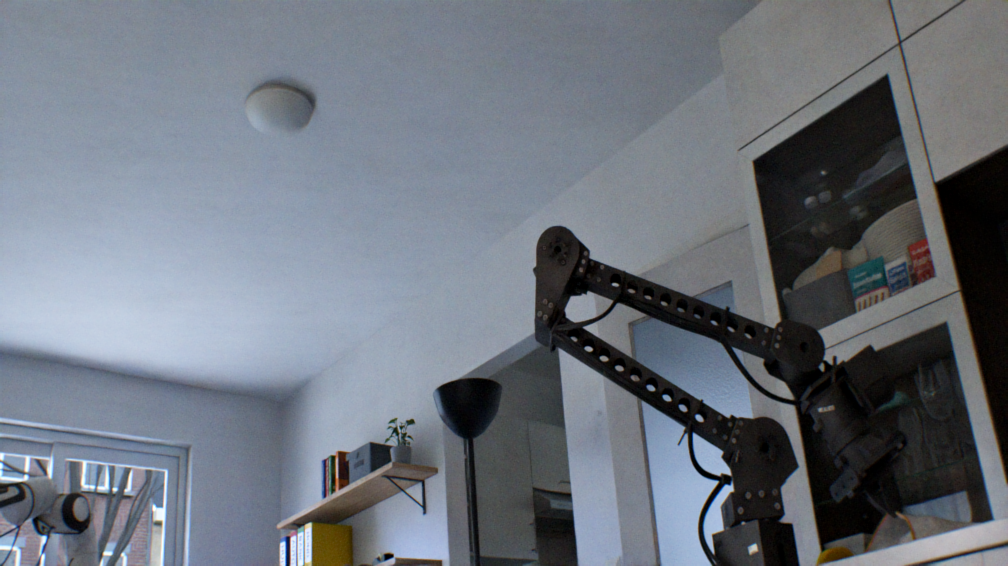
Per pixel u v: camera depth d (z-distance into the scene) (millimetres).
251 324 5358
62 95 3488
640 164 4038
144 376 5868
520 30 3414
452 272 5032
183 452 5991
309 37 3342
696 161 3784
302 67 3478
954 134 2513
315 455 5973
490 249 4815
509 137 3993
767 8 3091
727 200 3625
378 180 4186
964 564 1023
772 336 1380
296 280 4942
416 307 5293
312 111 3677
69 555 3240
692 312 1401
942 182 2539
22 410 5351
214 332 5404
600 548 3870
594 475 3964
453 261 4923
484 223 4608
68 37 3229
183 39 3290
